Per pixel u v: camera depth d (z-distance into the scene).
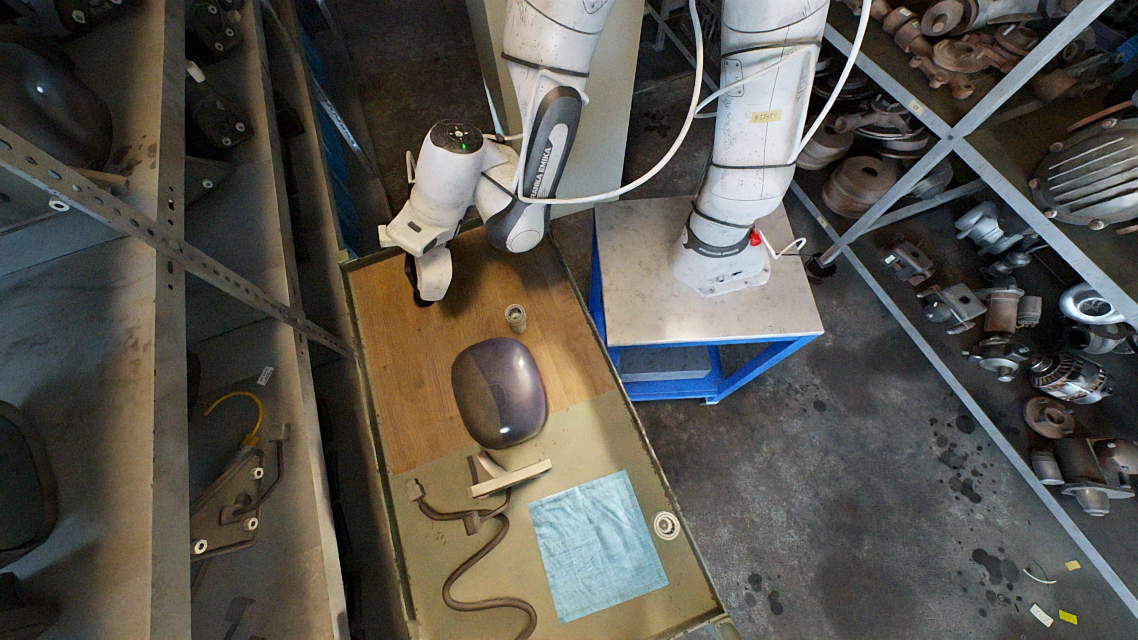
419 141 2.216
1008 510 1.363
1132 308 0.931
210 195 0.855
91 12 0.663
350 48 2.575
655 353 1.326
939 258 1.563
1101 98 1.144
